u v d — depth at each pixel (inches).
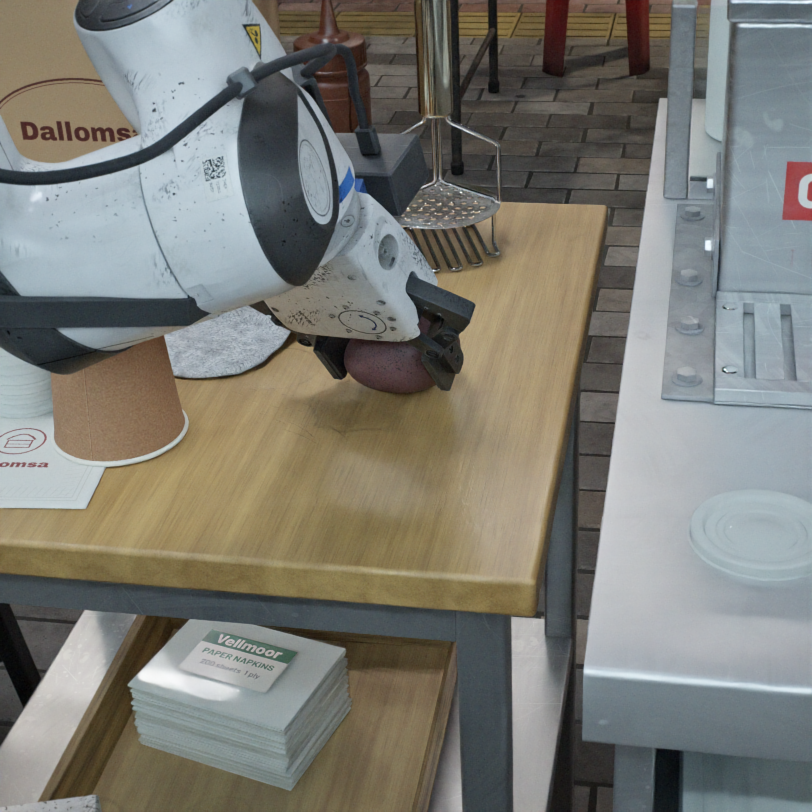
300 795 50.58
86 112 44.62
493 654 34.36
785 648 24.35
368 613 34.66
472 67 143.86
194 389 40.53
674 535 27.30
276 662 52.04
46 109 44.82
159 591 35.54
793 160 33.58
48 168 28.32
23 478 36.76
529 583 32.25
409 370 38.42
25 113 45.02
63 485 36.39
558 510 55.12
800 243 34.50
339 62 46.56
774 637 24.61
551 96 157.67
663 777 34.66
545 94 158.34
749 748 24.24
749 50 32.57
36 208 27.46
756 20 32.08
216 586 33.90
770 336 33.23
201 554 33.66
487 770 36.15
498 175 46.91
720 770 32.39
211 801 50.51
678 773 34.76
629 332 34.57
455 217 46.43
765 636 24.64
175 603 35.63
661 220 40.35
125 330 28.13
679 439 30.27
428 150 144.60
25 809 30.86
